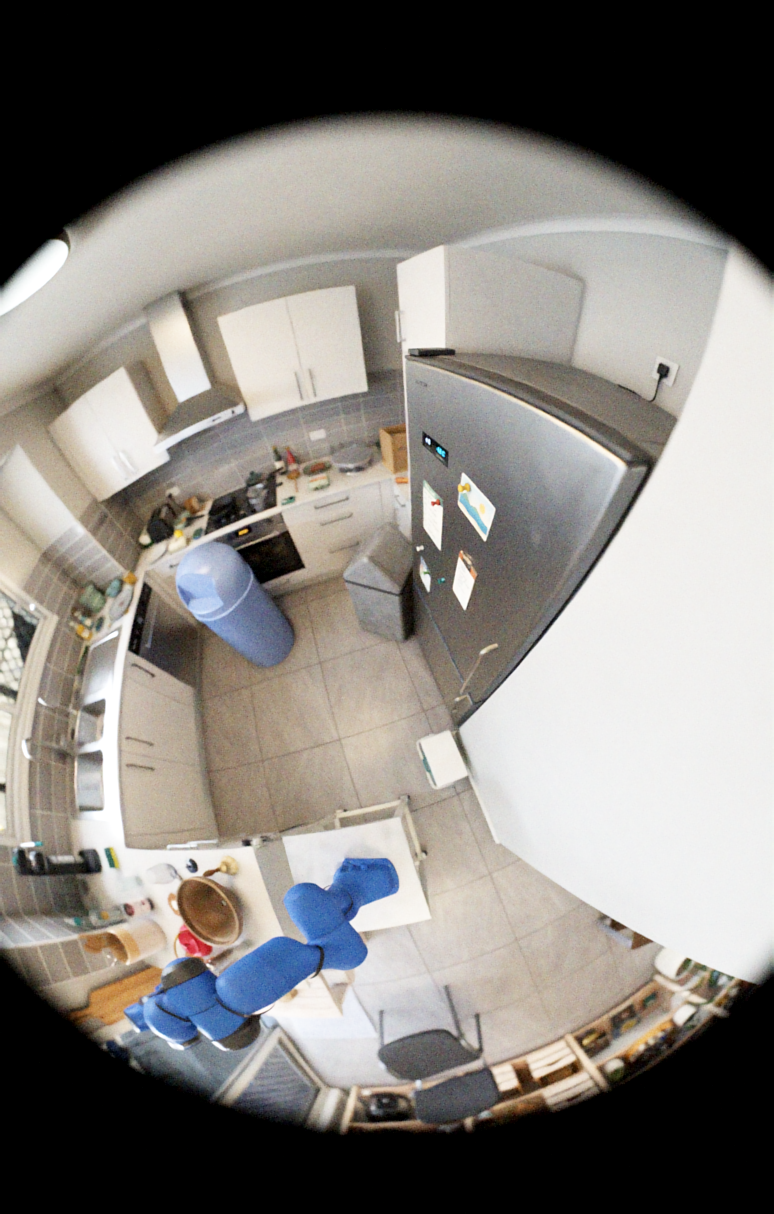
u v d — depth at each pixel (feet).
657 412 1.277
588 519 1.047
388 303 3.528
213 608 4.436
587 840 1.444
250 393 3.820
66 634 3.572
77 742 2.891
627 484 0.816
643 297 0.792
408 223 1.281
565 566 1.321
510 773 2.852
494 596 2.260
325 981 1.652
